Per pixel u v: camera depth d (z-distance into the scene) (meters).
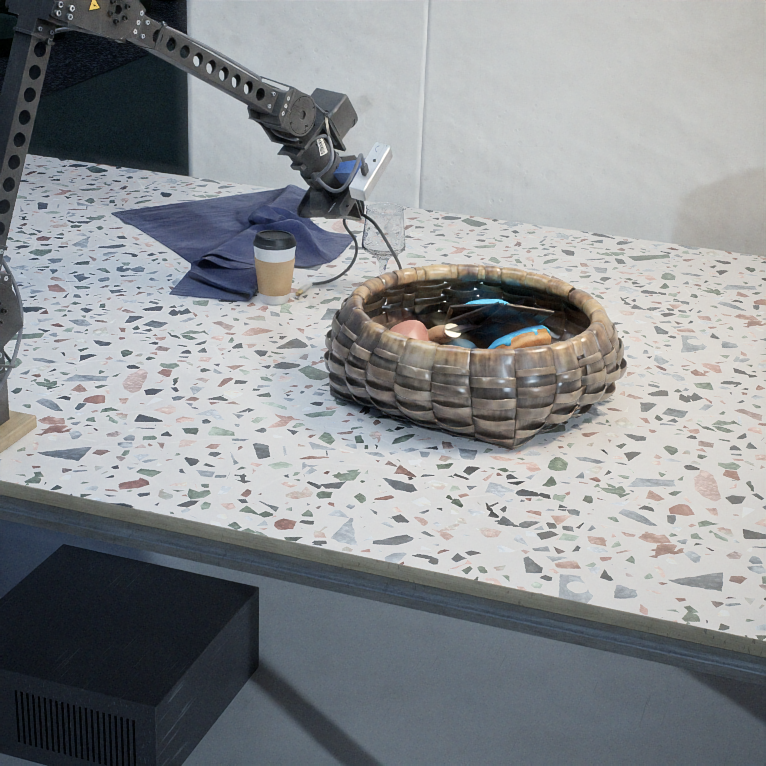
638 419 2.050
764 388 2.163
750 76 2.717
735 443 1.992
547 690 2.645
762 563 1.708
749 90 2.726
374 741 2.495
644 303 2.462
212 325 2.302
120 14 1.876
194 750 2.455
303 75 2.974
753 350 2.294
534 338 2.068
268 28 2.961
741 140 2.762
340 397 2.062
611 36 2.766
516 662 2.720
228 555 1.768
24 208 2.796
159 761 2.332
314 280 2.502
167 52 1.986
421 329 2.071
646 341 2.311
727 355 2.271
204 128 3.080
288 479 1.850
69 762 2.385
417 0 2.852
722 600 1.632
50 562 2.661
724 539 1.755
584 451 1.953
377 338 1.970
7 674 2.362
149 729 2.306
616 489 1.859
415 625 2.818
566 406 1.958
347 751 2.468
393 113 2.946
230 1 2.965
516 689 2.645
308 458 1.904
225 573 2.962
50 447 1.905
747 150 2.765
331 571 1.721
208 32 3.003
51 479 1.826
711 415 2.071
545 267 2.606
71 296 2.391
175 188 2.949
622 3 2.739
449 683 2.653
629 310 2.430
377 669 2.684
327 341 2.066
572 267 2.611
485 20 2.826
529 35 2.811
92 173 3.021
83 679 2.346
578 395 1.954
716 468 1.923
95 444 1.917
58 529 1.830
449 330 2.072
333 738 2.498
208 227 2.728
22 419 1.934
